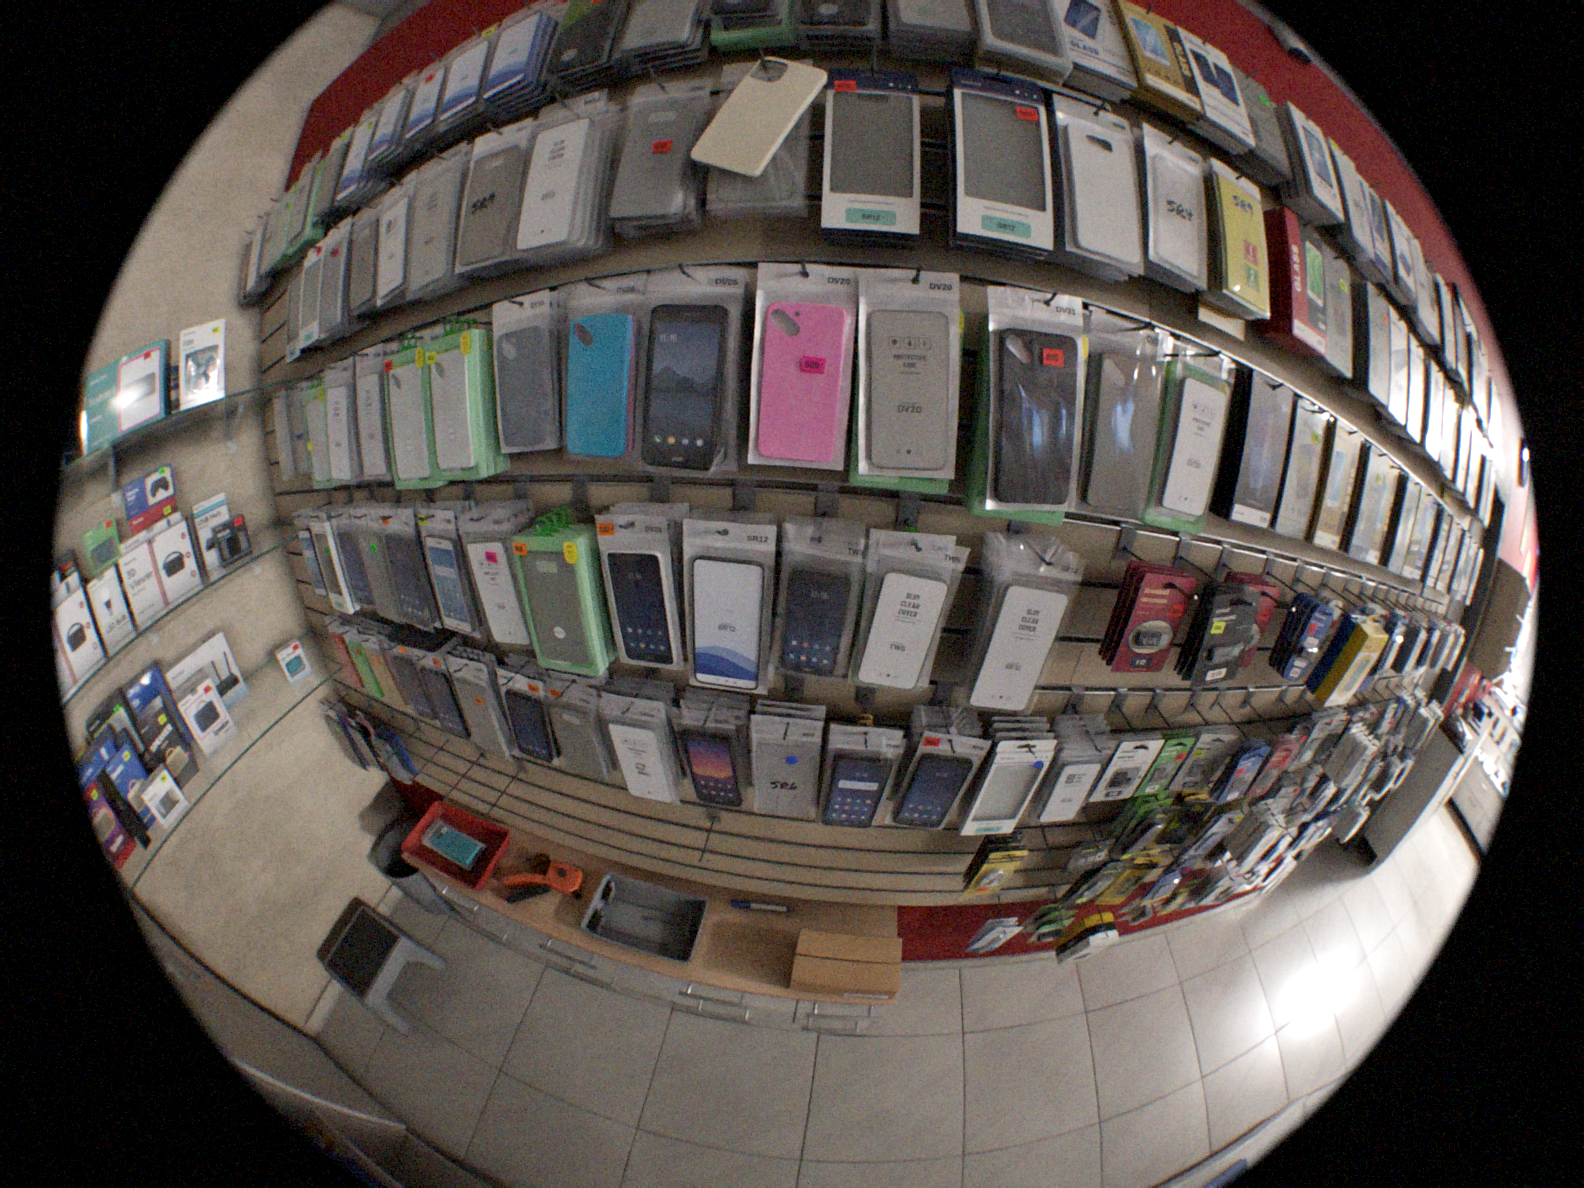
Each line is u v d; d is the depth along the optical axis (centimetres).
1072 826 72.7
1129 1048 63.9
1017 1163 38.6
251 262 30.9
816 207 39.3
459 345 40.9
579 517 58.2
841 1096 71.2
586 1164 38.7
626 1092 66.0
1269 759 45.3
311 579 62.2
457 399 42.8
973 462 42.3
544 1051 71.5
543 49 23.8
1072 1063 67.0
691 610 51.6
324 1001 44.0
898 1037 89.1
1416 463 27.7
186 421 27.5
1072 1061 67.7
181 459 32.7
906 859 80.4
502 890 83.0
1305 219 20.4
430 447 47.6
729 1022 94.1
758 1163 49.3
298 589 79.6
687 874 93.0
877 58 28.8
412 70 24.3
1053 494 40.0
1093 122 23.2
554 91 32.6
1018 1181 32.0
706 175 38.4
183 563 29.9
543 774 84.5
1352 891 62.0
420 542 55.9
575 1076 66.7
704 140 29.3
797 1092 72.8
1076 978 96.6
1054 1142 41.6
